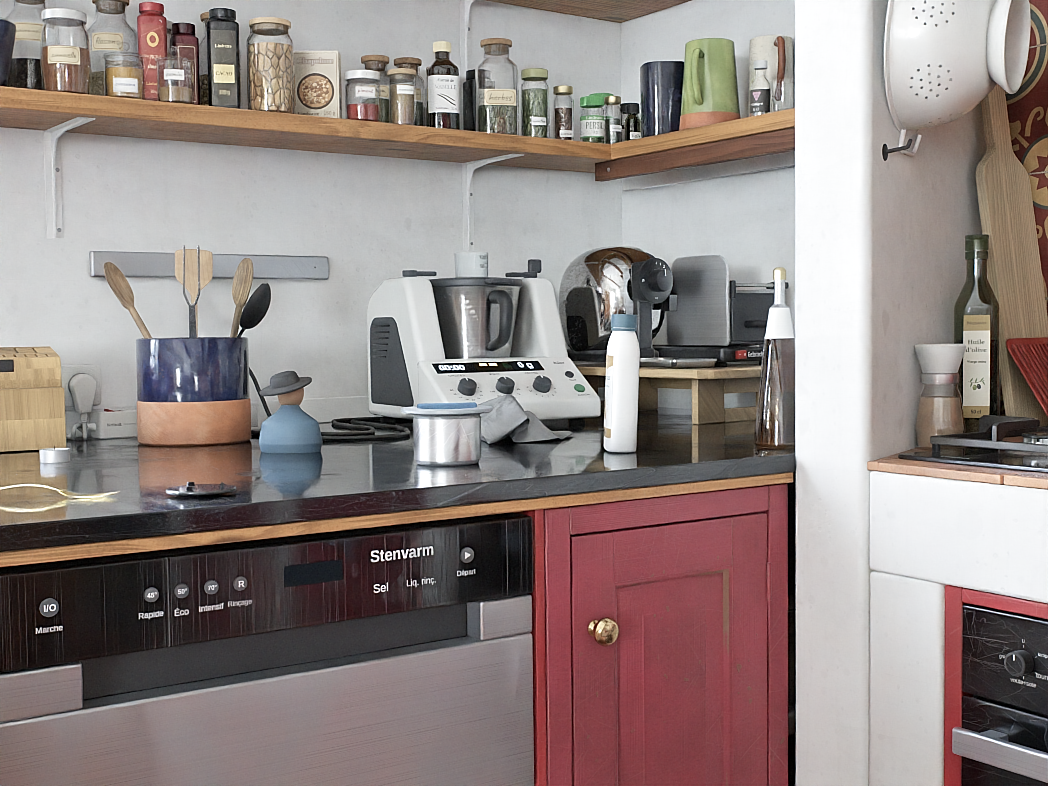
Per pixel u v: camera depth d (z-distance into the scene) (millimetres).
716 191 2571
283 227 2345
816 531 1703
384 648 1443
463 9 2552
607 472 1552
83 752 1233
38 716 1212
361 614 1389
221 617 1302
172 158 2218
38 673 1207
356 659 1406
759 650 1723
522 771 1517
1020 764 1413
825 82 1659
